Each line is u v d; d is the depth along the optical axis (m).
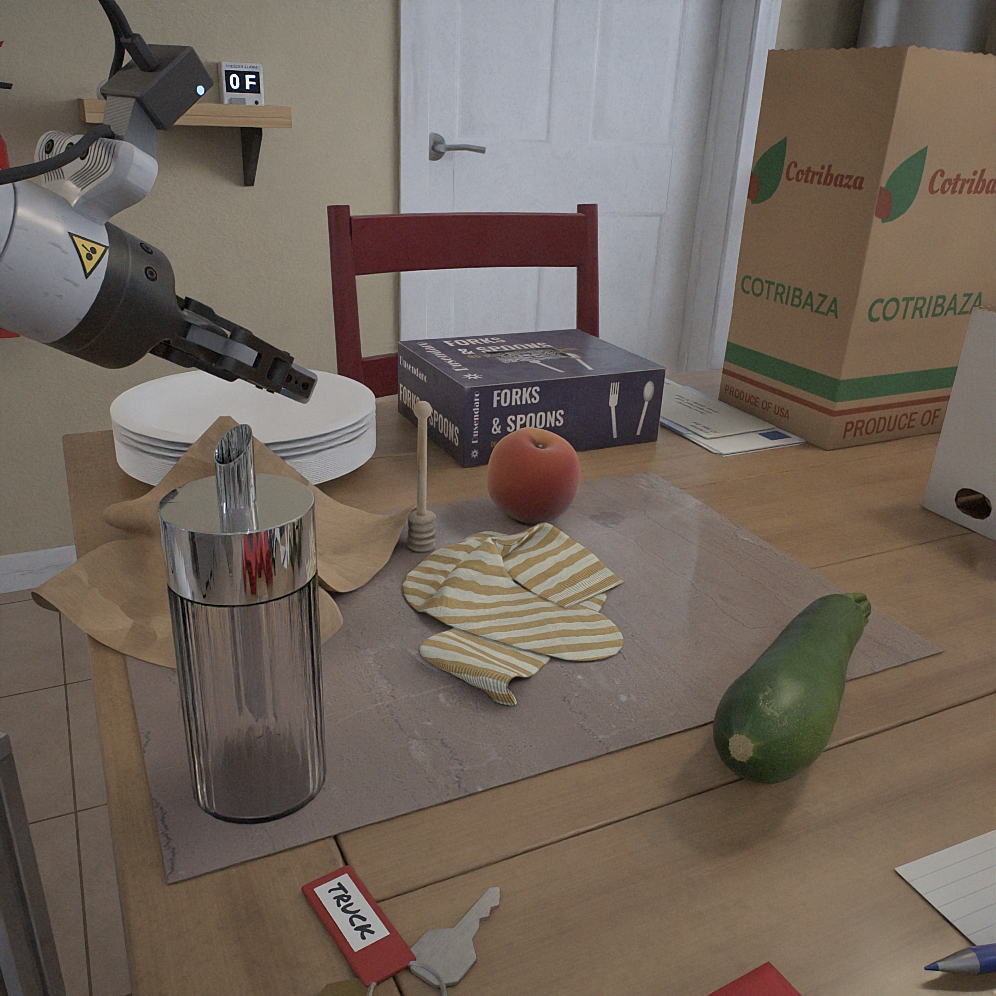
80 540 0.647
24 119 1.735
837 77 0.808
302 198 2.015
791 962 0.347
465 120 2.238
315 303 2.119
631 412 0.863
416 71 2.003
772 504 0.759
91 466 0.775
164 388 0.810
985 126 0.810
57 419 1.969
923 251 0.838
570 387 0.821
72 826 1.408
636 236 2.574
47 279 0.440
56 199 0.450
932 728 0.485
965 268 0.872
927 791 0.439
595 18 2.276
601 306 2.612
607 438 0.863
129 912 0.356
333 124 1.984
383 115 2.023
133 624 0.543
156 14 1.763
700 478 0.806
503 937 0.352
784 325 0.911
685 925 0.361
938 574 0.652
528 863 0.387
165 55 0.479
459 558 0.621
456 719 0.473
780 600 0.604
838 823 0.417
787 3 2.356
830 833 0.411
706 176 2.562
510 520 0.704
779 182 0.889
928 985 0.339
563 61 2.282
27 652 1.838
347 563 0.623
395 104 2.025
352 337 1.020
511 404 0.801
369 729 0.463
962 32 2.199
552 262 1.129
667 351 2.773
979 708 0.503
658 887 0.378
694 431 0.907
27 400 1.928
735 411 0.974
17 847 0.671
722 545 0.678
